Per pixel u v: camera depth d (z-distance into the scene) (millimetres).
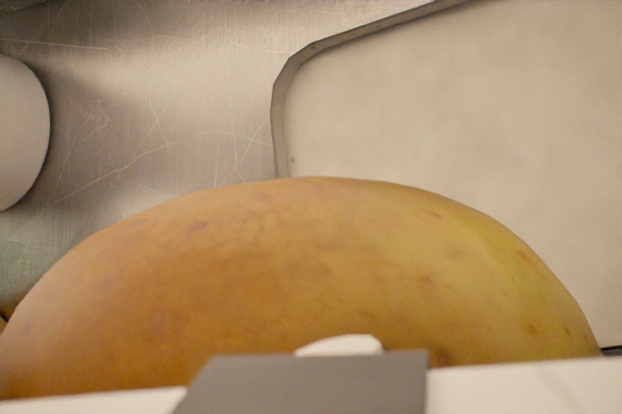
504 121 360
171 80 452
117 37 472
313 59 407
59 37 493
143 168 456
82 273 119
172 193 446
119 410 57
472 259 114
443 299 109
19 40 509
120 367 106
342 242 111
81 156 478
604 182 339
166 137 451
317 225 113
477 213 126
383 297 107
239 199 120
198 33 446
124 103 466
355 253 110
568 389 55
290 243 111
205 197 123
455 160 369
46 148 487
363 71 394
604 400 53
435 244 114
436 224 118
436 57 377
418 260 111
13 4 501
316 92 405
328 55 403
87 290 116
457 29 373
